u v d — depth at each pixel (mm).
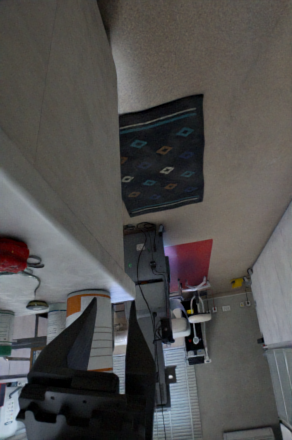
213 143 1425
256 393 4248
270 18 886
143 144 1372
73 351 181
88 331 213
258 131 1377
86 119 488
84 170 442
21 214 250
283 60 1031
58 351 172
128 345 181
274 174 1741
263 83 1121
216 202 1986
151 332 2091
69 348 175
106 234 522
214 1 829
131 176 1593
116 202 642
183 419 4260
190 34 917
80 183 416
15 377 3645
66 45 428
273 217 2326
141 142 1357
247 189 1871
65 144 375
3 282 421
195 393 4425
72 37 464
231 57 1006
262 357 4425
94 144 520
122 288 532
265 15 876
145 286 2043
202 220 2224
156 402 1893
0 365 3339
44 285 457
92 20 634
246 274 3982
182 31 906
